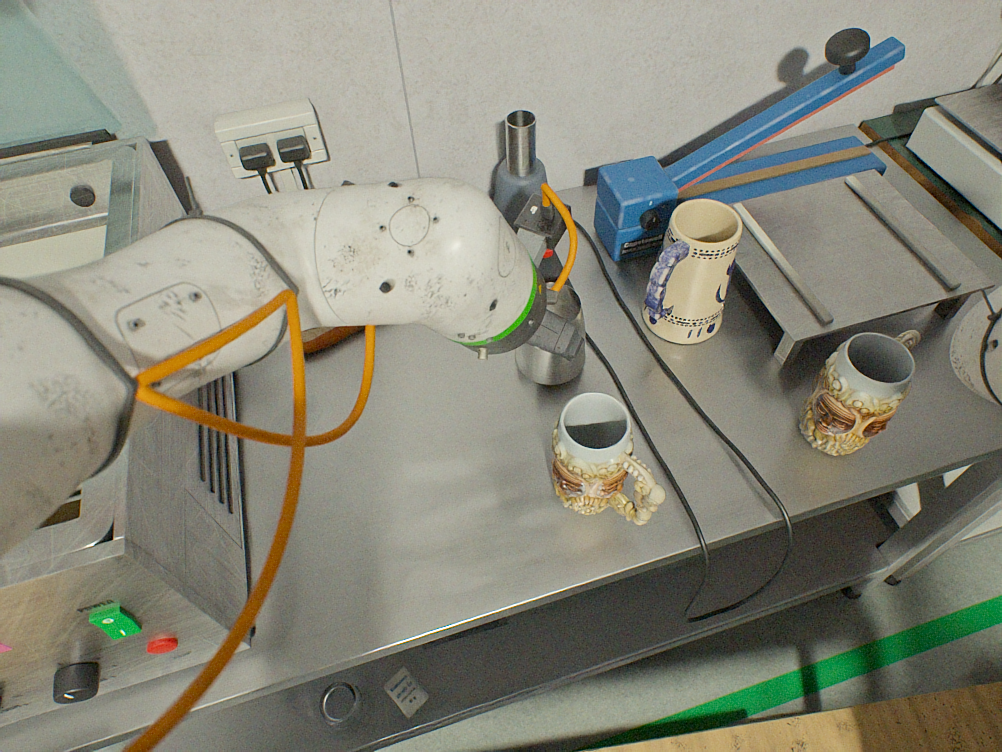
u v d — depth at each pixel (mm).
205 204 912
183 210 819
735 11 925
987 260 942
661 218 915
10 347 264
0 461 245
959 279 829
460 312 463
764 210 919
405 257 433
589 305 918
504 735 1305
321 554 717
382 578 699
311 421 820
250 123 803
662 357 860
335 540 726
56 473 274
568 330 639
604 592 1250
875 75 867
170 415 595
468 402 829
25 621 476
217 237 405
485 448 788
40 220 741
